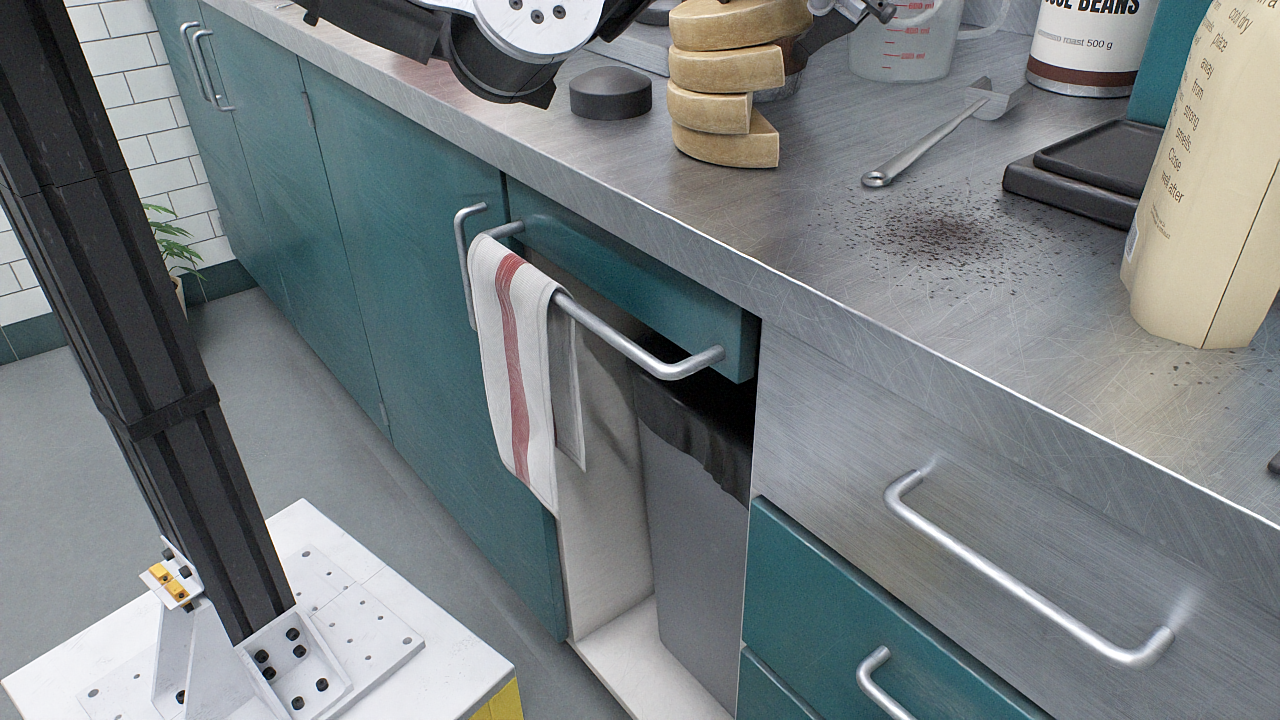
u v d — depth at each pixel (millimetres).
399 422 1507
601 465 1096
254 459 1775
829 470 583
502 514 1219
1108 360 441
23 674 795
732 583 975
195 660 695
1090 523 430
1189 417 401
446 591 1472
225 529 673
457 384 1165
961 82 849
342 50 1005
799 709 738
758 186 641
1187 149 424
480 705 771
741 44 630
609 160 692
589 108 772
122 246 539
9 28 456
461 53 404
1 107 466
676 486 991
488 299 786
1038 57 818
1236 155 399
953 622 539
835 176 654
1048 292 501
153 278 561
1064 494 436
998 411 432
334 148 1219
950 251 547
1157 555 407
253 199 1813
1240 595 381
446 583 1487
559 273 910
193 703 709
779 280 529
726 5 641
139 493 1695
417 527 1601
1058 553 453
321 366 2057
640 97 774
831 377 547
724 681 1104
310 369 2048
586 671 1333
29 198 491
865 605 607
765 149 657
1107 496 399
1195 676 414
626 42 913
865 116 769
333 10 373
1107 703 464
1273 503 353
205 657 702
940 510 512
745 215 598
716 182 649
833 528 604
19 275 2027
